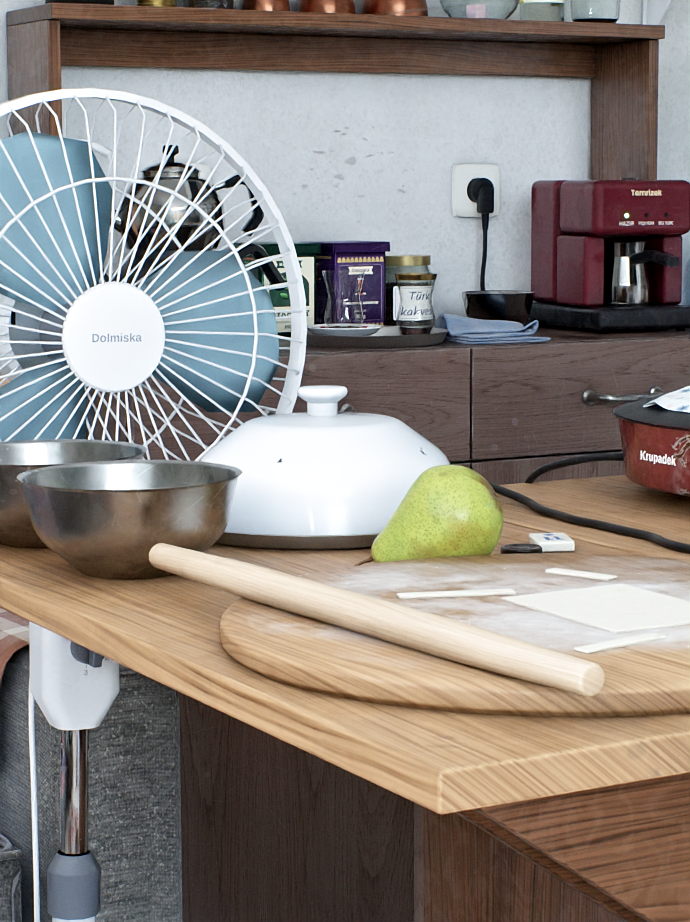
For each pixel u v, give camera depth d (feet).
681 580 4.757
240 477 5.640
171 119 6.182
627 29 10.714
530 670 3.765
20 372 5.957
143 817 7.310
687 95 11.629
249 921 9.354
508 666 3.815
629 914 5.595
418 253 10.956
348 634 4.237
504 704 3.820
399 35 10.493
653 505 6.251
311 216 10.652
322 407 5.838
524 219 11.230
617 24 10.684
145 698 7.294
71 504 5.038
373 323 10.427
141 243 9.315
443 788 3.494
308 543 5.521
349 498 5.570
